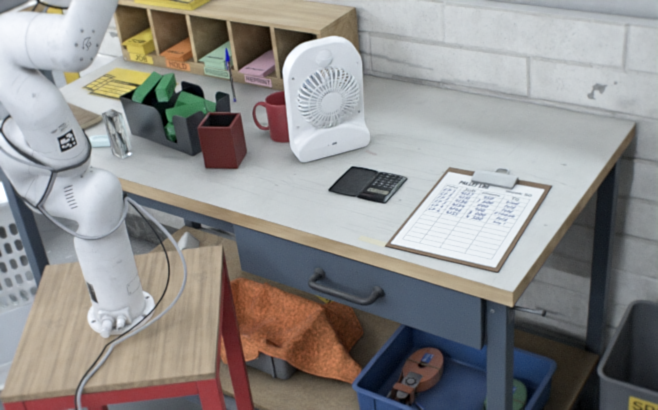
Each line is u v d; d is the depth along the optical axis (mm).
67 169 1441
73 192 1502
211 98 2365
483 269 1617
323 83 1916
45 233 3553
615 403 1993
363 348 2461
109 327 1606
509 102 2172
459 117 2131
